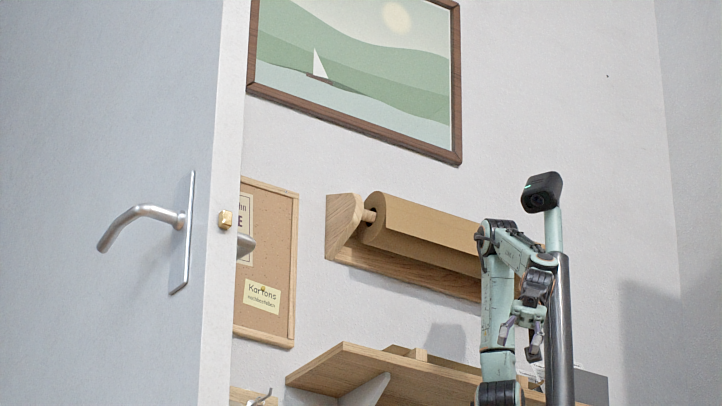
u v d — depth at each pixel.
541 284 2.607
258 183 3.104
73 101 2.414
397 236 3.112
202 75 2.035
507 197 3.478
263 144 3.171
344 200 3.131
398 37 3.481
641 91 3.872
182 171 2.002
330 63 3.343
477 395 2.795
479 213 3.413
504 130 3.555
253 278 3.016
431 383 2.950
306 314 3.063
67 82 2.463
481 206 3.425
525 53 3.695
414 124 3.404
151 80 2.174
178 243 1.940
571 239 3.534
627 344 3.501
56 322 2.220
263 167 3.148
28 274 2.369
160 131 2.097
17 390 2.278
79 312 2.158
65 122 2.418
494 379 2.812
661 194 3.761
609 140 3.735
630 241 3.637
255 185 3.098
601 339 3.463
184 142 2.022
